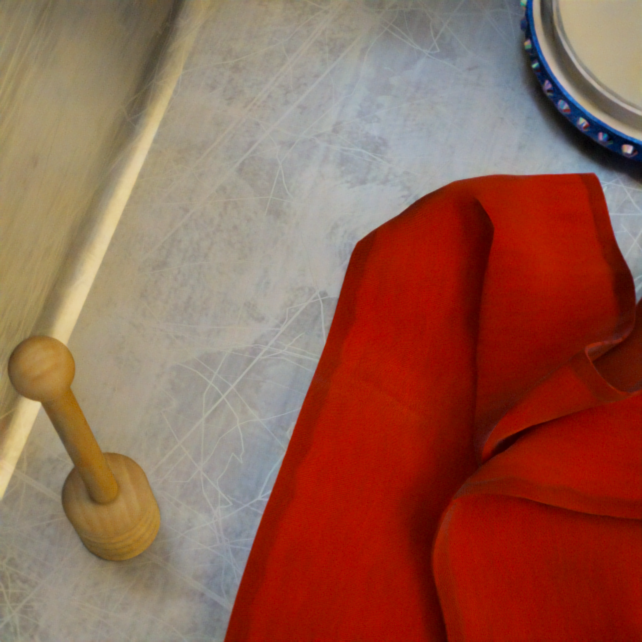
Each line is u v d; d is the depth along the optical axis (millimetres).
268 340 404
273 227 416
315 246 414
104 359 402
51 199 386
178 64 436
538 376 390
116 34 399
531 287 396
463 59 436
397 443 378
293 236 415
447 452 376
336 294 409
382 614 358
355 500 372
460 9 442
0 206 357
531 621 359
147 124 428
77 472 364
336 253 413
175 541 383
